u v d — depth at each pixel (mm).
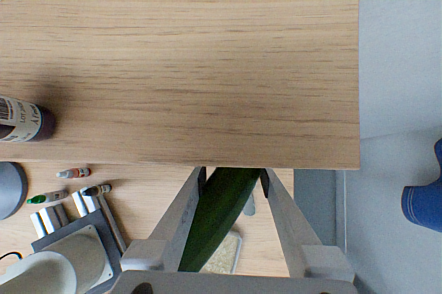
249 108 106
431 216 484
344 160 101
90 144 110
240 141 105
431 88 291
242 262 428
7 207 446
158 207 446
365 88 293
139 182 453
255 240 429
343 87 103
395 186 747
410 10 144
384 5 139
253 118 105
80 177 435
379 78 258
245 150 104
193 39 110
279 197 110
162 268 68
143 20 112
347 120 102
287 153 103
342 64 104
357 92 103
